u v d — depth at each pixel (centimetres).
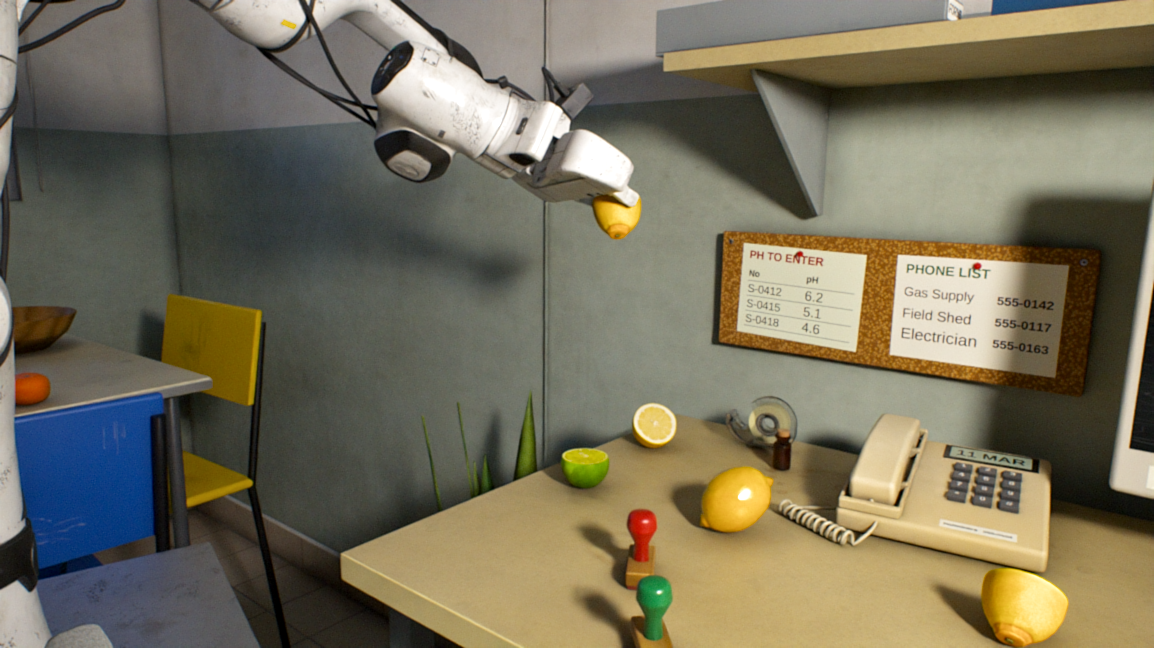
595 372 145.7
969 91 99.9
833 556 78.7
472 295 164.4
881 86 106.7
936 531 79.2
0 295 54.1
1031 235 97.6
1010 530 78.1
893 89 105.7
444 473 178.1
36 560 65.6
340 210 190.6
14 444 63.4
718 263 126.2
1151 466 73.4
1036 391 99.5
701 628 65.6
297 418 216.3
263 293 219.2
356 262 189.2
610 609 68.4
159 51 239.4
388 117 85.9
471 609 68.2
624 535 82.9
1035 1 71.4
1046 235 96.6
